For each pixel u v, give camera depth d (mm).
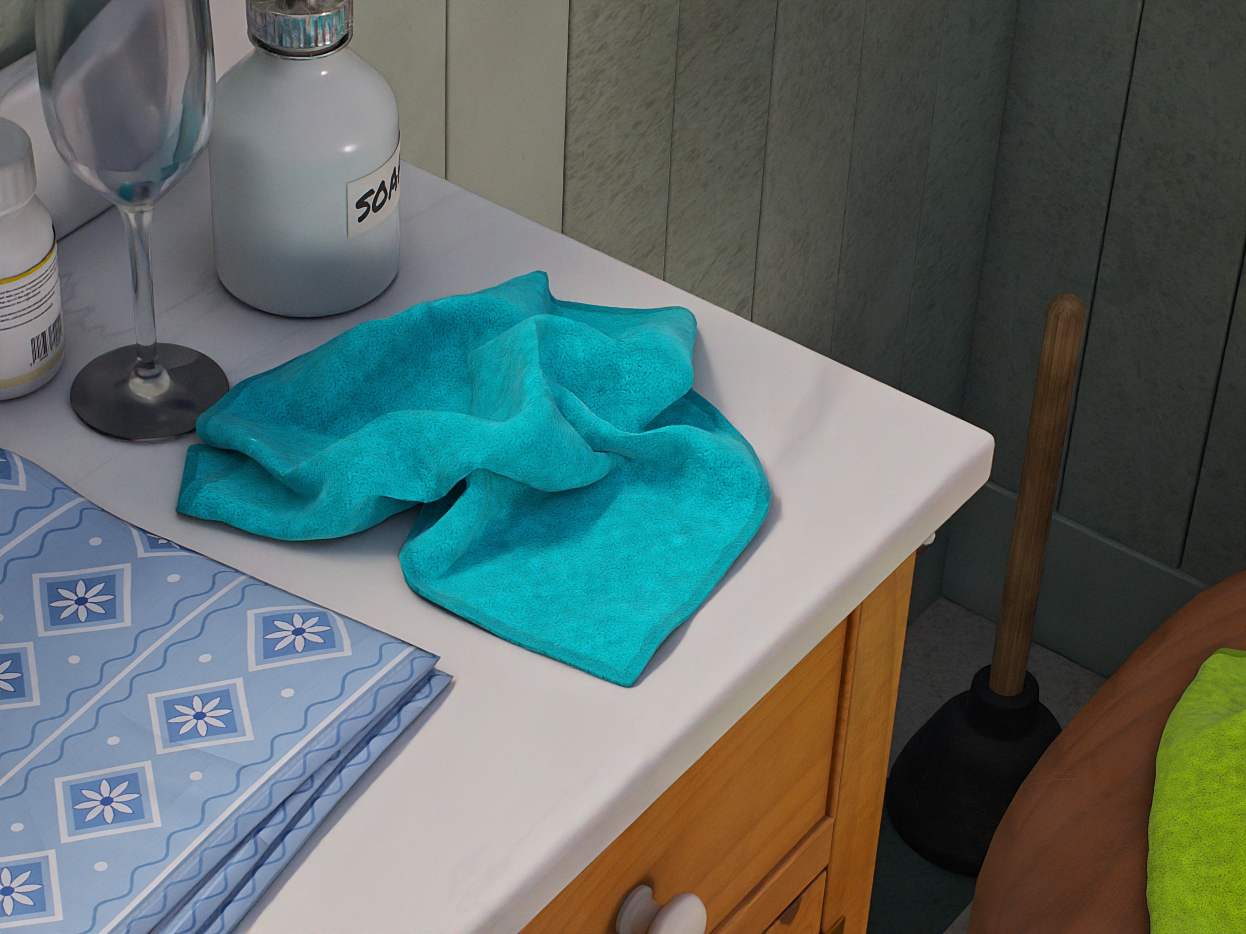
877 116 1879
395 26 1420
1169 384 2070
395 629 1075
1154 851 1467
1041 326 2112
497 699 1050
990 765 2059
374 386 1153
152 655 1047
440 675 1054
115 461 1138
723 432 1159
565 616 1079
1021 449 2181
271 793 997
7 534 1083
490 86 1508
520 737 1037
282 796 997
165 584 1077
